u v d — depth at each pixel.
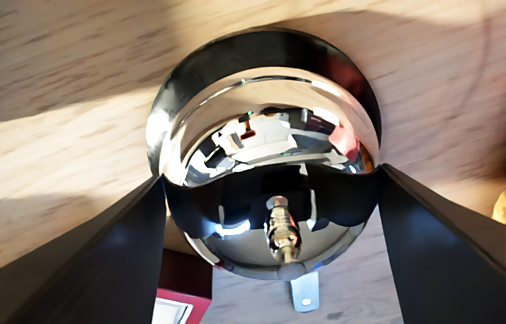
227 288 0.166
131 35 0.101
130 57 0.105
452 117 0.125
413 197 0.076
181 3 0.098
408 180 0.084
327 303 0.179
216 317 0.177
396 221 0.087
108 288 0.069
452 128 0.128
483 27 0.108
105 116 0.114
